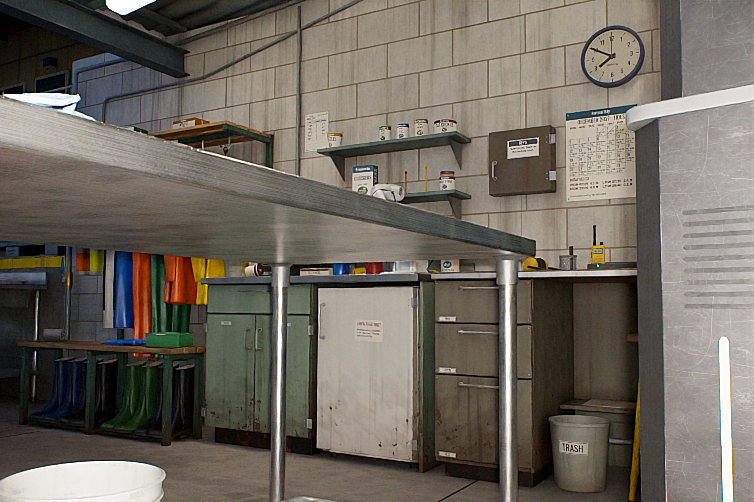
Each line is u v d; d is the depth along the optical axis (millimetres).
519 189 3495
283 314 1825
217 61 4705
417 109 3913
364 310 3298
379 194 3386
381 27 4065
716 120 654
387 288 3242
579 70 3466
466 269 3686
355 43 4150
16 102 511
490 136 3590
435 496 2729
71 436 3923
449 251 1415
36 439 3829
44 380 5431
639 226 731
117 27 4385
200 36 4699
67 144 545
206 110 4730
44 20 3906
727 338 638
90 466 1160
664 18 739
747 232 631
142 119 5044
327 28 4260
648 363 706
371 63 4085
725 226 644
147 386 4002
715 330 645
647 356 709
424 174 3867
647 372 709
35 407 5019
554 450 2878
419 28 3937
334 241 1214
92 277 5218
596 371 3321
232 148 4592
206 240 1211
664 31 739
